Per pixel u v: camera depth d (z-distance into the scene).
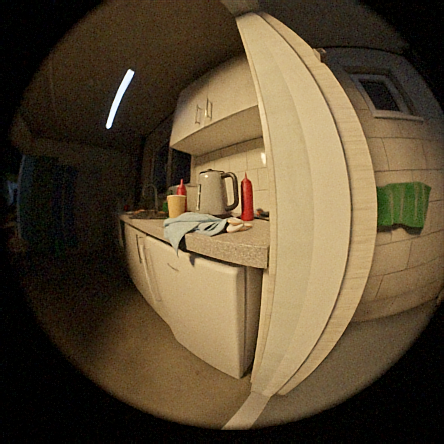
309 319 0.117
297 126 0.151
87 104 0.732
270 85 0.170
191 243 0.278
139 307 0.679
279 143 0.166
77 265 0.801
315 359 0.091
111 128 1.515
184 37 0.502
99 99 0.797
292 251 0.150
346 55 0.364
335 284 0.110
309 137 0.143
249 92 0.533
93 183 1.634
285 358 0.112
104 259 1.333
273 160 0.172
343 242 0.114
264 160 0.825
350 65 0.383
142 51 0.499
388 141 0.354
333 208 0.126
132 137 2.051
